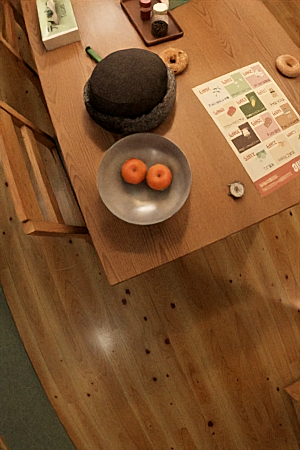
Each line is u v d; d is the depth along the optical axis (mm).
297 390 1195
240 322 1326
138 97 596
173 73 677
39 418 1210
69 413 1227
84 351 1284
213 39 774
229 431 1233
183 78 747
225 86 746
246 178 707
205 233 683
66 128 715
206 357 1296
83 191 690
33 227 603
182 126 723
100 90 595
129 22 777
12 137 685
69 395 1244
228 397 1264
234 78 752
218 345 1307
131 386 1263
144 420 1235
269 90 750
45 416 1214
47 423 1207
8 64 1516
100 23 774
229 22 789
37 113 1464
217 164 710
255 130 728
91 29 770
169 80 669
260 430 1234
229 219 690
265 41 782
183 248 676
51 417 1214
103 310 1319
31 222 605
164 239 678
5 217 1371
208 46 769
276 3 1664
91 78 604
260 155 717
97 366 1274
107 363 1278
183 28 778
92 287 1334
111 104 603
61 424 1210
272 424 1240
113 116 637
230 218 690
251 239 1390
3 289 1315
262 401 1262
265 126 731
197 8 795
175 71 728
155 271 1354
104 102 606
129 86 583
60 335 1292
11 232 1361
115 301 1327
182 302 1335
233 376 1283
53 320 1302
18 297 1312
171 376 1277
